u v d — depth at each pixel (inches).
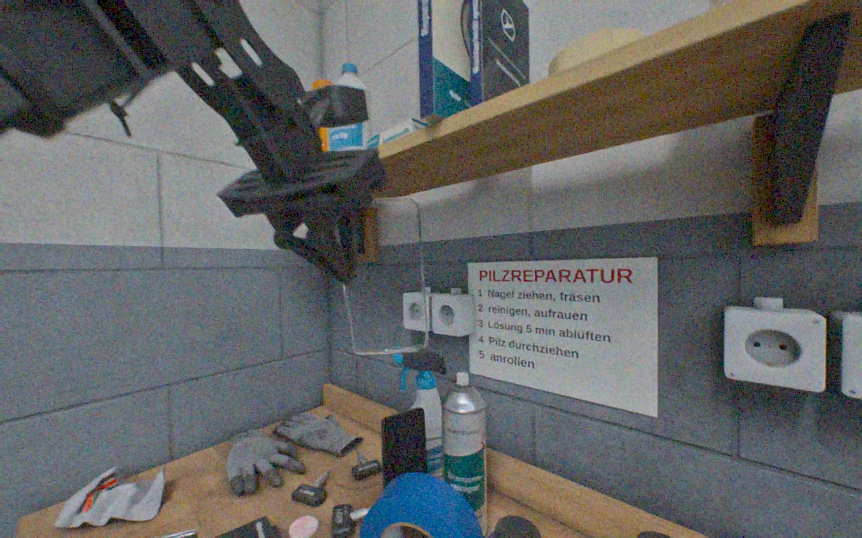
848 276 13.09
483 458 17.78
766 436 14.79
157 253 26.82
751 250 14.90
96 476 24.20
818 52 8.59
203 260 29.24
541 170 21.24
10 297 21.22
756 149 13.75
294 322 35.59
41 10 5.12
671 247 16.86
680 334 16.74
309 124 9.86
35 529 19.72
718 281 15.69
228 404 30.77
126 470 25.43
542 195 21.26
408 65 28.84
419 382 21.91
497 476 22.05
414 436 20.13
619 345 18.45
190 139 28.49
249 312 32.14
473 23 15.24
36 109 5.35
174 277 27.67
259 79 7.79
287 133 9.39
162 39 6.25
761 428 14.89
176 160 27.76
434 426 21.56
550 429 21.45
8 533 21.18
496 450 24.24
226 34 7.07
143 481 22.80
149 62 6.57
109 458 24.72
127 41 6.38
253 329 32.42
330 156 9.88
